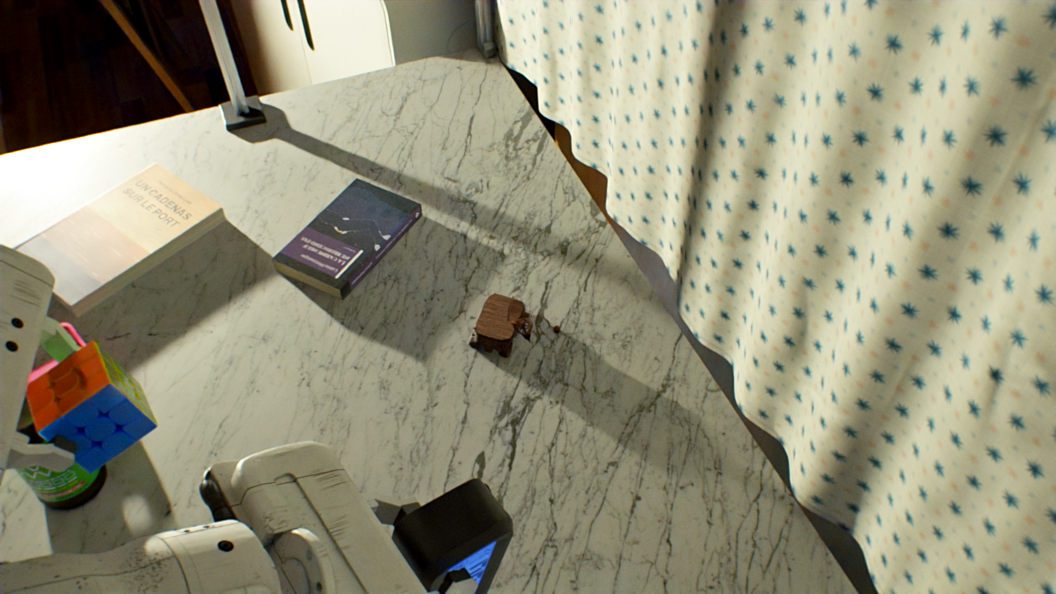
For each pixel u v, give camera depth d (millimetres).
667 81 973
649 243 1162
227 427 992
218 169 1286
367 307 1106
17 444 570
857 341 747
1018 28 518
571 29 1180
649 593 859
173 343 1073
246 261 1162
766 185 855
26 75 2790
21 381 589
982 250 607
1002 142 559
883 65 643
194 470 956
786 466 1093
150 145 1324
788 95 780
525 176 1266
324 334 1079
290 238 1189
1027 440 611
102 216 1190
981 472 665
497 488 936
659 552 886
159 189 1225
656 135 1035
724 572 872
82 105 2684
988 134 563
